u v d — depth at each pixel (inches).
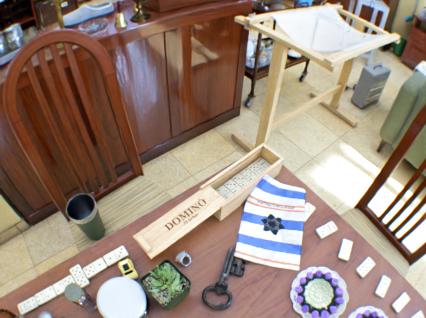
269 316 18.24
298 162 66.54
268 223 23.24
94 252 21.01
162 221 20.92
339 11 60.05
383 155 69.21
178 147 68.53
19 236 50.89
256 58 67.46
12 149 40.03
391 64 107.70
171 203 24.33
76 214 30.56
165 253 21.36
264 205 24.37
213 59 57.60
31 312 17.00
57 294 18.12
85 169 32.15
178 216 21.24
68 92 26.63
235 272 20.07
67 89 26.41
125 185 38.30
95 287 19.13
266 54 81.84
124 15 45.37
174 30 46.46
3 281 43.79
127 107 51.83
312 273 20.15
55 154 47.19
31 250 49.21
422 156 55.76
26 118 38.79
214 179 23.35
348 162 67.07
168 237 20.09
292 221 23.21
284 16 49.10
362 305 18.29
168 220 20.99
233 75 64.96
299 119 76.76
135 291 17.12
